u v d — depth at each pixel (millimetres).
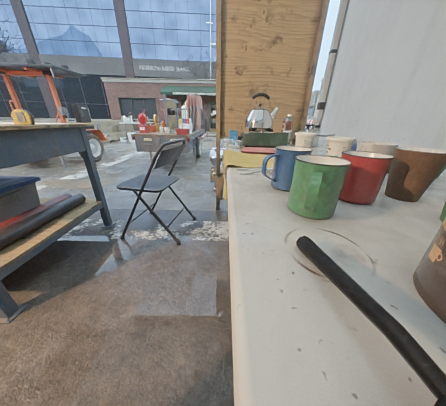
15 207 1133
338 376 118
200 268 1135
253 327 146
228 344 753
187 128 3135
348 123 1219
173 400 601
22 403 588
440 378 95
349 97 1217
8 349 724
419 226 293
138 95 12642
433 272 163
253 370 120
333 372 120
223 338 774
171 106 3452
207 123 13384
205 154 4852
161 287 1002
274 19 1275
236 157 787
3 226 972
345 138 609
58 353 714
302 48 1343
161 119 13289
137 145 2974
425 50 757
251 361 125
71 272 1088
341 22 1284
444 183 508
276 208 344
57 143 1058
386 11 945
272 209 340
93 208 1361
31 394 608
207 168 3464
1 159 793
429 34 743
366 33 1076
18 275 1061
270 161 730
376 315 127
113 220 1648
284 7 1248
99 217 1693
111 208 1865
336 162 317
